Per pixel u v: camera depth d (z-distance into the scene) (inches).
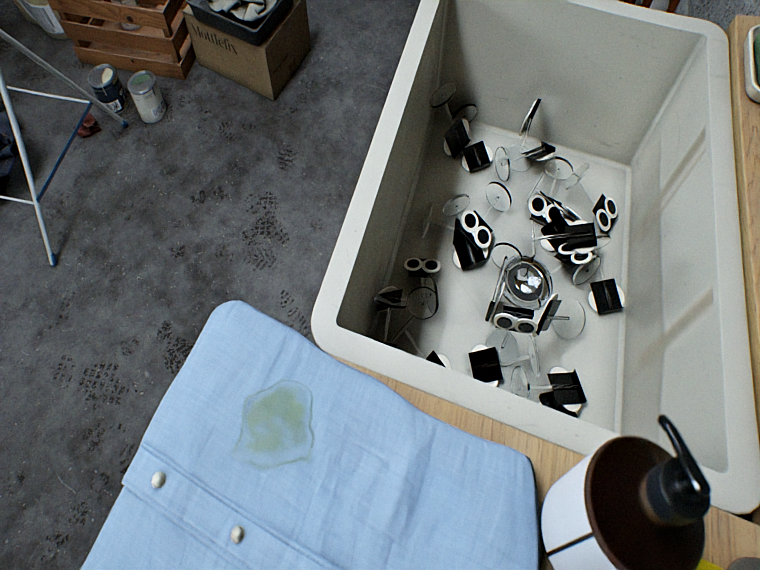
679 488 10.21
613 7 28.22
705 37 27.21
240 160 69.72
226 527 14.75
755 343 18.96
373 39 81.15
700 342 20.68
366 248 22.64
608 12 28.10
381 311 29.90
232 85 76.27
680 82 29.20
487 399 18.12
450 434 16.16
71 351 57.02
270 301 59.94
